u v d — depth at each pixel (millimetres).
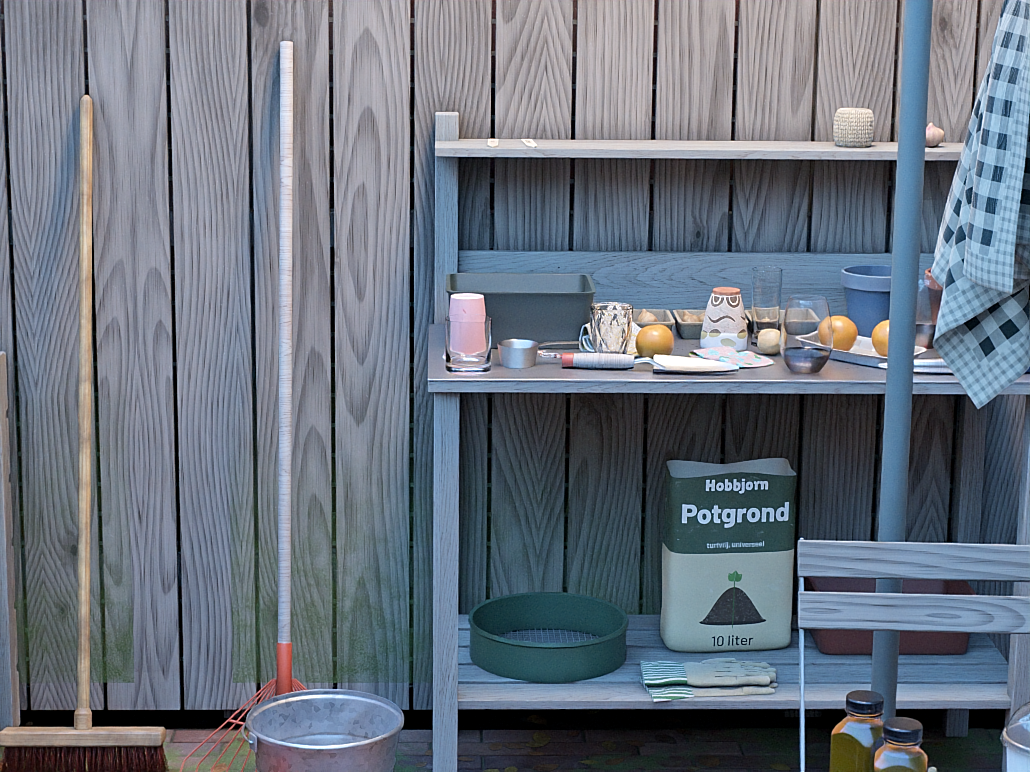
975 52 4513
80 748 4203
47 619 4467
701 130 4290
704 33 4250
